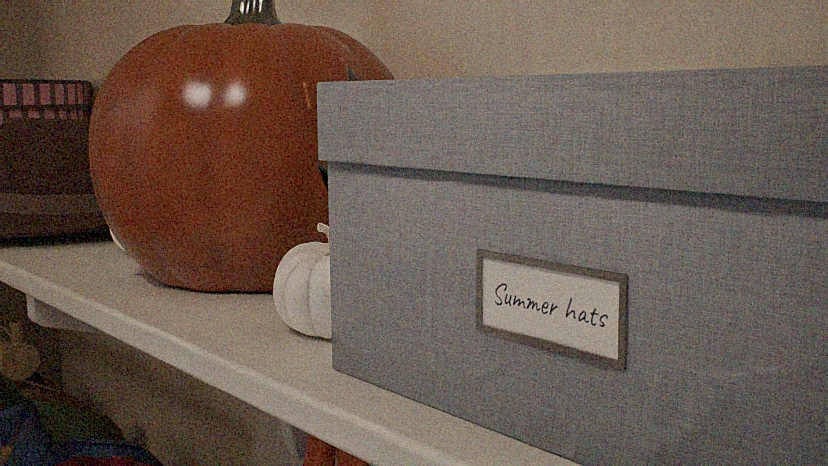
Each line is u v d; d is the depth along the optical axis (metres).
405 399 0.444
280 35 0.667
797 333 0.287
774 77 0.279
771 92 0.281
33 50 1.587
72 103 1.311
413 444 0.389
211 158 0.628
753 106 0.286
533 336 0.374
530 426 0.381
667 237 0.320
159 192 0.639
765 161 0.284
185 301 0.664
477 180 0.391
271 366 0.501
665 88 0.310
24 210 0.962
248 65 0.636
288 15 0.979
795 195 0.278
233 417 1.170
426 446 0.385
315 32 0.682
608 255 0.341
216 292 0.693
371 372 0.465
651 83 0.314
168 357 0.571
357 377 0.476
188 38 0.659
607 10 0.659
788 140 0.278
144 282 0.734
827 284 0.278
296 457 1.059
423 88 0.405
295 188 0.640
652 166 0.317
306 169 0.641
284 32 0.672
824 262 0.278
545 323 0.368
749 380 0.301
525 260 0.372
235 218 0.637
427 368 0.430
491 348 0.395
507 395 0.390
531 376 0.378
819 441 0.285
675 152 0.309
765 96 0.282
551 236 0.362
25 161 0.963
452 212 0.406
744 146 0.289
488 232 0.389
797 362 0.288
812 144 0.272
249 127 0.625
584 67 0.680
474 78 0.381
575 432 0.363
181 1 1.166
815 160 0.272
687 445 0.323
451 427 0.406
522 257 0.373
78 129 0.975
